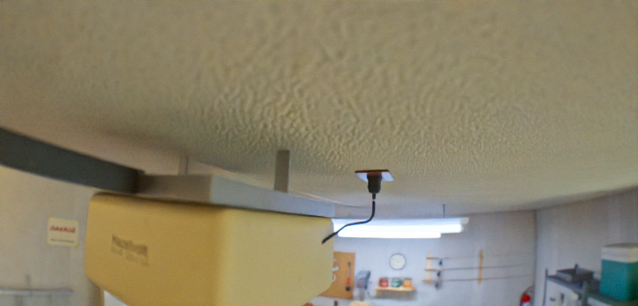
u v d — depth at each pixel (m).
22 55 0.145
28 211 1.296
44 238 1.386
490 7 0.110
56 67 0.173
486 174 0.545
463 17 0.122
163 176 0.252
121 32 0.142
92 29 0.135
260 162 0.518
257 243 0.263
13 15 0.101
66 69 0.178
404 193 0.934
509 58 0.147
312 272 0.392
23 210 1.259
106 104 0.258
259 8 0.131
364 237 3.794
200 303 0.210
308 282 0.375
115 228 0.283
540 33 0.117
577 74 0.143
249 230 0.252
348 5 0.126
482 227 3.184
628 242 1.037
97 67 0.181
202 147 0.428
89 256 0.299
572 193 1.047
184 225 0.238
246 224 0.250
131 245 0.264
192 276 0.220
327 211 0.501
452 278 3.160
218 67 0.191
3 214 1.102
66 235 1.569
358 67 0.184
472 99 0.212
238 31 0.150
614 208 1.269
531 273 2.712
